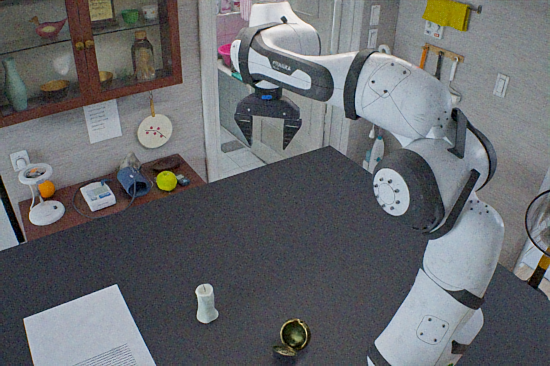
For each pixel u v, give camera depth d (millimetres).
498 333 1178
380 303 1274
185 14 1840
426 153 578
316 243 1489
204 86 2061
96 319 1177
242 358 1104
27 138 1696
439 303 637
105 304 1225
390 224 1586
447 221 572
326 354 1123
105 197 1765
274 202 1674
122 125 1932
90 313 1193
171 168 2028
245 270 1371
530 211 2158
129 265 1364
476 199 602
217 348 1126
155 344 1124
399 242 1505
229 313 1227
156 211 1600
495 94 2204
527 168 2182
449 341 665
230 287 1309
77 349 1088
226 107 3958
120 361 1071
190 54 1954
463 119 625
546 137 2037
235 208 1634
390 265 1409
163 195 1875
